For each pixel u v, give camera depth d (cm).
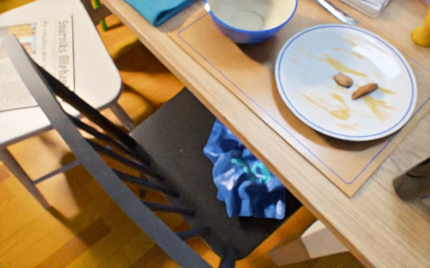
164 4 51.6
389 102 45.0
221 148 71.0
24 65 38.0
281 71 46.0
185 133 75.9
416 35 51.4
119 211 112.5
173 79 135.7
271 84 47.2
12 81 80.0
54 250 106.7
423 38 50.8
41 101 36.1
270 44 50.2
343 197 40.9
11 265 104.5
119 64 138.1
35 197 103.2
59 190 115.0
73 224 110.3
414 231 39.3
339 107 44.8
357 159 42.6
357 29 49.5
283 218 68.3
